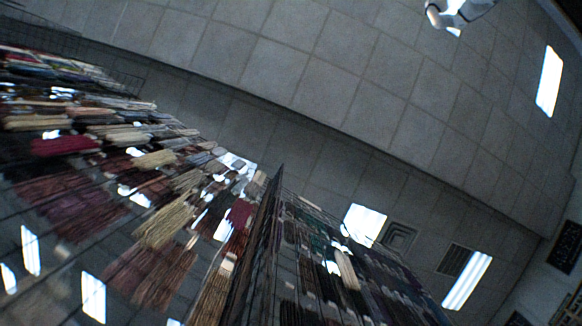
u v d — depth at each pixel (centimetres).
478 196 268.7
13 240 305.9
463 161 259.9
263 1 227.0
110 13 222.8
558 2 44.6
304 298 315.6
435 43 253.6
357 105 248.4
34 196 35.1
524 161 260.4
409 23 249.3
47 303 22.1
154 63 256.9
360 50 237.4
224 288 51.3
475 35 249.5
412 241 301.8
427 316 96.1
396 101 247.5
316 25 232.5
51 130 55.2
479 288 322.2
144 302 33.2
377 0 244.7
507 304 321.8
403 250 304.6
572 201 265.1
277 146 277.0
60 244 303.5
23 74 70.1
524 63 254.0
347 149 277.9
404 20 248.7
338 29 233.2
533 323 251.7
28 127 43.4
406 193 288.3
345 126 252.5
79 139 54.6
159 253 50.6
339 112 249.6
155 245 43.9
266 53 238.2
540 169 262.6
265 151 277.5
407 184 286.2
